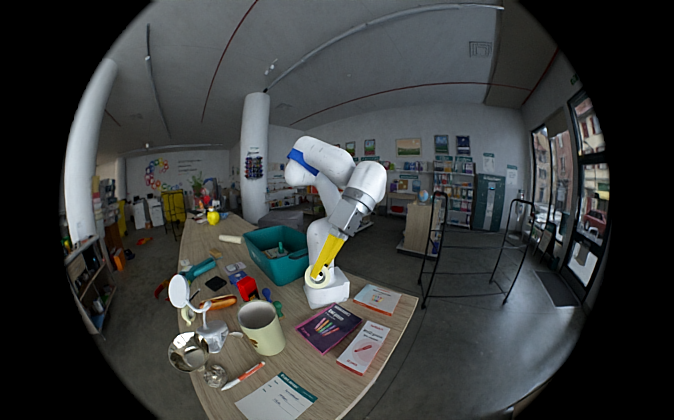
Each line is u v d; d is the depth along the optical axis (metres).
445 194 1.139
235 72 2.339
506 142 2.609
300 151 0.416
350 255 2.742
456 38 1.061
